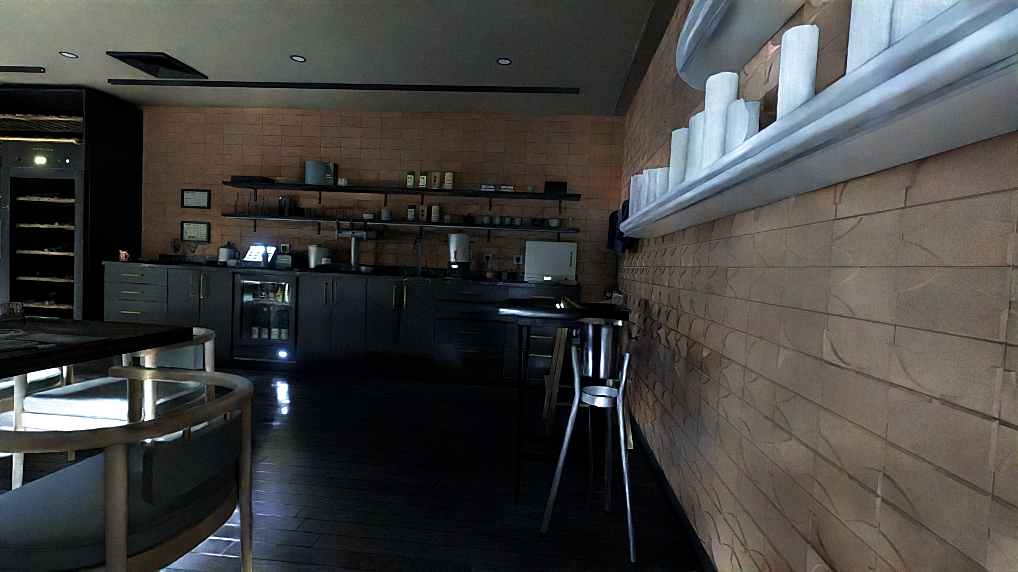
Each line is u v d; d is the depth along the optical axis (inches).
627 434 110.11
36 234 180.64
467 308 157.21
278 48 130.66
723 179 40.45
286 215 178.89
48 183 183.94
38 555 37.33
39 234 181.68
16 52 142.95
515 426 122.02
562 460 72.03
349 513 76.78
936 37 17.19
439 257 181.36
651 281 111.60
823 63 42.94
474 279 161.38
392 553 66.91
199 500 45.55
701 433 70.88
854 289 36.84
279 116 184.65
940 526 27.70
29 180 177.35
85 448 36.64
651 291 111.00
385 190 173.42
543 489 88.24
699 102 80.56
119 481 37.89
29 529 39.01
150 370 56.83
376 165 182.11
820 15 43.92
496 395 150.06
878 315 33.76
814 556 40.10
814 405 41.31
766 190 43.68
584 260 176.73
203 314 165.21
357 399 138.72
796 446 44.09
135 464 51.42
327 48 129.09
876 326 34.14
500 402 142.69
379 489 85.24
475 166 178.88
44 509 41.98
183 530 44.15
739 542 55.20
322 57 135.09
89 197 169.48
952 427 27.41
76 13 116.86
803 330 43.94
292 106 181.04
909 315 30.84
